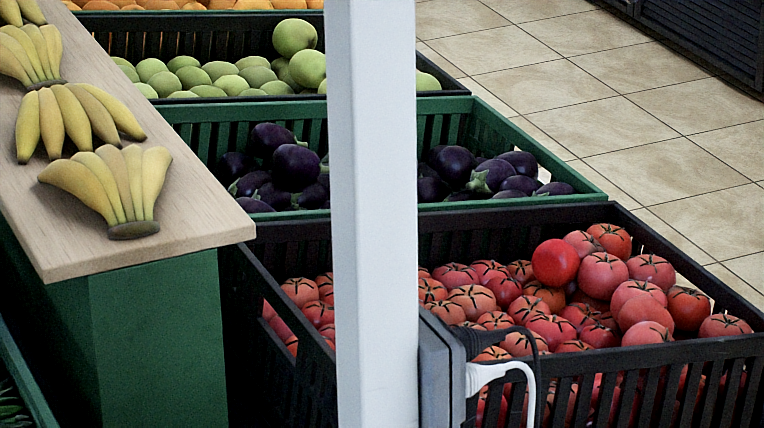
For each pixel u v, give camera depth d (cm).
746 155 440.0
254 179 244.8
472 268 224.7
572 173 243.2
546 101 473.3
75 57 233.5
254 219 215.5
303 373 192.2
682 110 466.1
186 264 187.4
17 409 189.2
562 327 212.8
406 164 151.4
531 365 189.3
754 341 201.6
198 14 291.0
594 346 211.7
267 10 296.3
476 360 203.2
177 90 277.7
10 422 187.8
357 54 145.1
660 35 515.7
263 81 285.8
